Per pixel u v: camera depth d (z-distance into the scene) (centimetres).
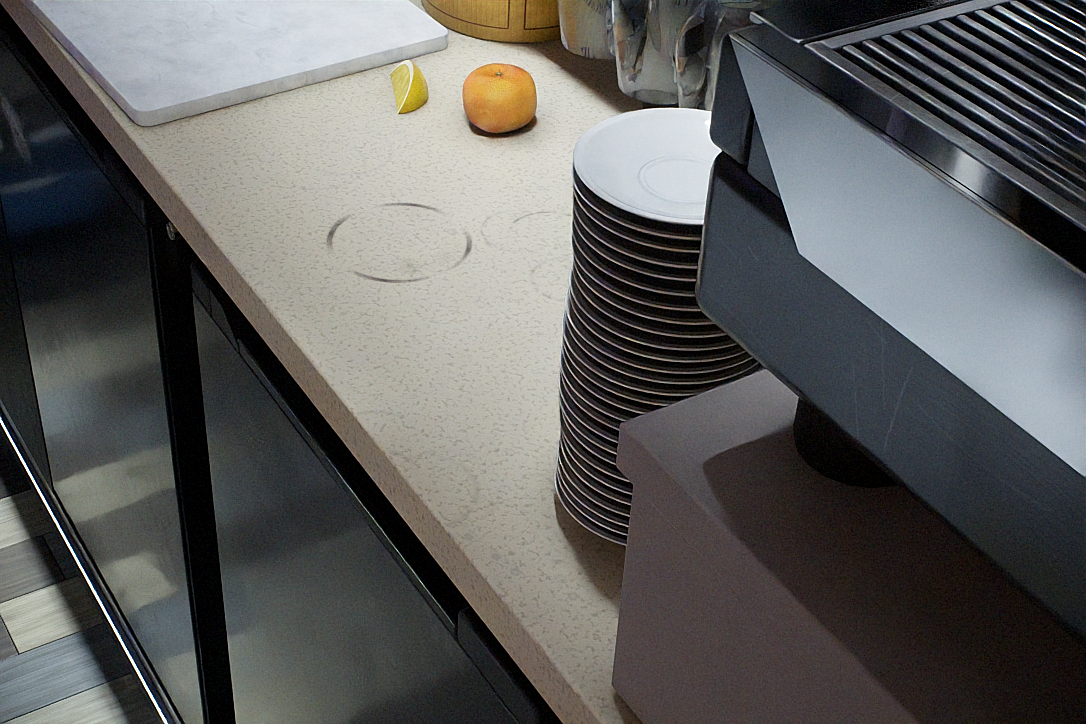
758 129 62.8
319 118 135.5
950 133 56.8
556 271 119.4
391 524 116.3
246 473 139.7
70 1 147.1
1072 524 54.3
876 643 65.2
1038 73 61.6
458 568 97.4
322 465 121.2
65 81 144.8
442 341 111.9
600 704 87.1
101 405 183.0
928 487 60.3
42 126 167.6
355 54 141.7
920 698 63.0
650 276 86.1
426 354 110.7
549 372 109.8
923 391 58.9
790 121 60.3
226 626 162.5
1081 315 50.6
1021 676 64.2
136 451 174.4
